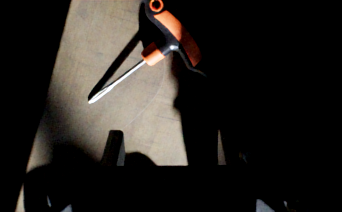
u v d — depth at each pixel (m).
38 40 1.331
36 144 0.486
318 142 0.562
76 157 0.501
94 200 0.213
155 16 0.433
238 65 0.499
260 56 0.500
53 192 0.234
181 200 0.213
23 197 0.507
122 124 0.498
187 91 0.498
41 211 0.519
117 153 0.267
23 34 1.316
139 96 0.489
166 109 0.502
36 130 0.481
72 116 0.482
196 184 0.219
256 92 0.517
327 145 0.567
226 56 0.492
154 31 0.465
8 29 1.302
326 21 0.501
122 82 0.479
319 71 0.515
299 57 0.505
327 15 0.498
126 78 0.478
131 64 0.473
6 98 1.378
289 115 0.538
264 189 0.219
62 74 0.462
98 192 0.215
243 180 0.221
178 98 0.500
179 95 0.498
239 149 0.542
